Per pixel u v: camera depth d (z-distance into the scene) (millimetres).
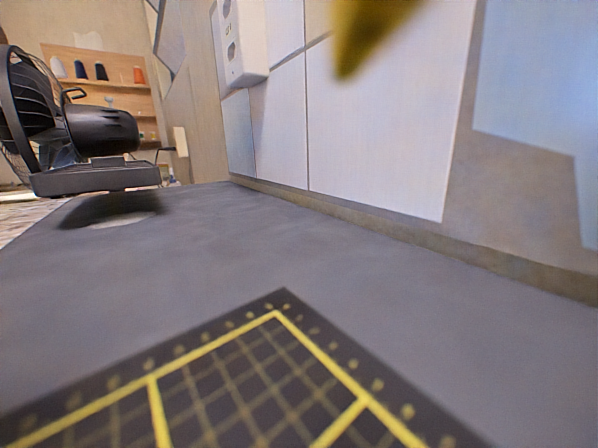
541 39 107
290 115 289
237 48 296
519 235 128
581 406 70
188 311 116
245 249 183
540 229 120
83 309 120
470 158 140
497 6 117
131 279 147
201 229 232
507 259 138
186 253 180
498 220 134
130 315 115
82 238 219
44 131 485
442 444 60
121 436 64
